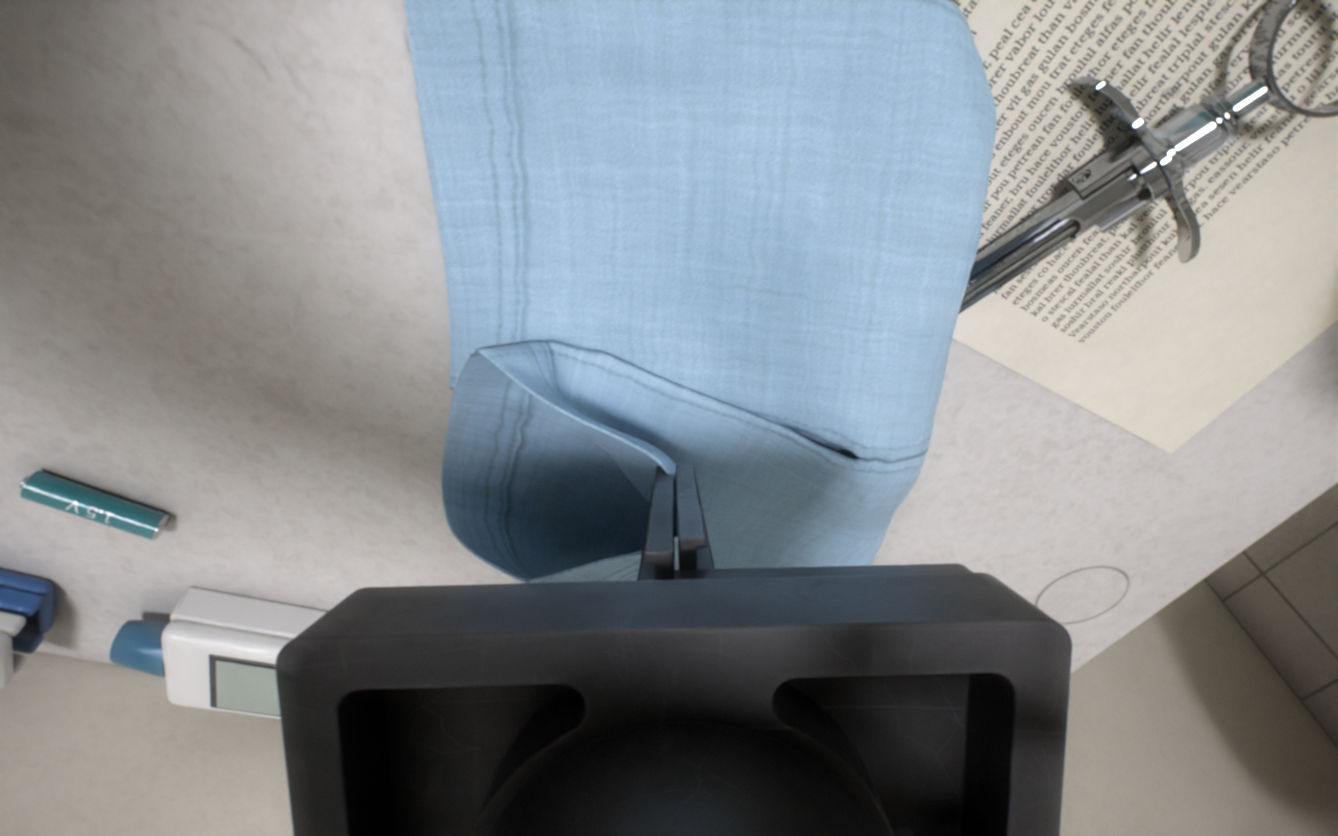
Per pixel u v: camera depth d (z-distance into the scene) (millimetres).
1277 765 725
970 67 168
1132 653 761
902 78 168
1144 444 275
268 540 282
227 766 323
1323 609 862
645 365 208
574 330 210
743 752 82
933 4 165
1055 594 335
